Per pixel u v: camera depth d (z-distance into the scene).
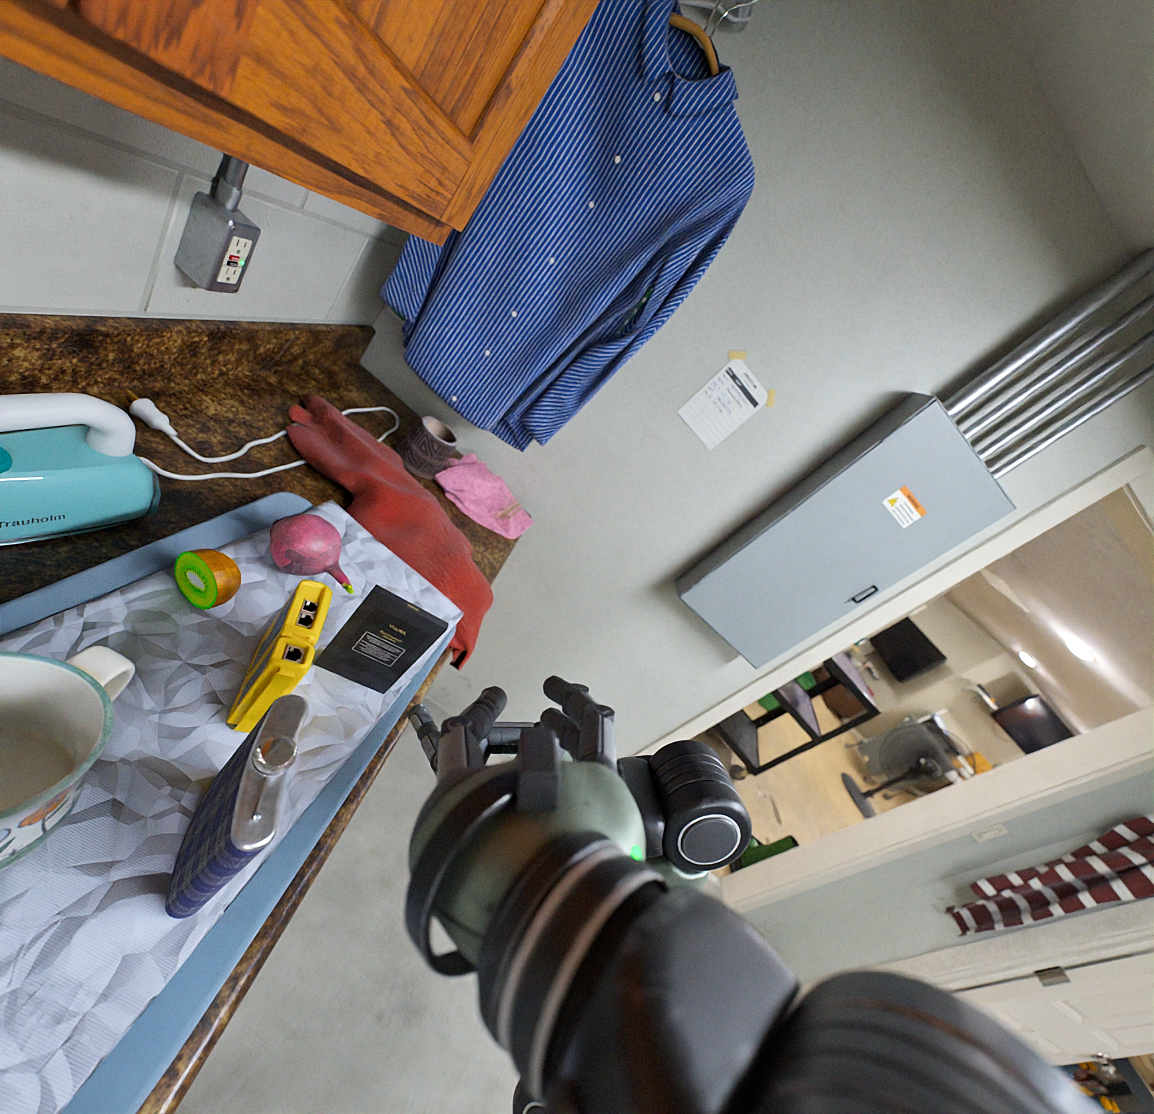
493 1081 1.172
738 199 0.782
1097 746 1.577
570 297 0.893
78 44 0.164
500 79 0.349
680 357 1.100
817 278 0.993
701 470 1.223
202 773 0.348
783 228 0.960
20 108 0.391
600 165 0.805
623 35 0.710
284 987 1.018
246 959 0.379
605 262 0.864
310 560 0.485
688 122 0.741
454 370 0.969
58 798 0.255
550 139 0.771
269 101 0.211
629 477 1.256
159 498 0.540
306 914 1.122
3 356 0.492
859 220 0.938
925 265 0.960
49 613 0.346
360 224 0.844
